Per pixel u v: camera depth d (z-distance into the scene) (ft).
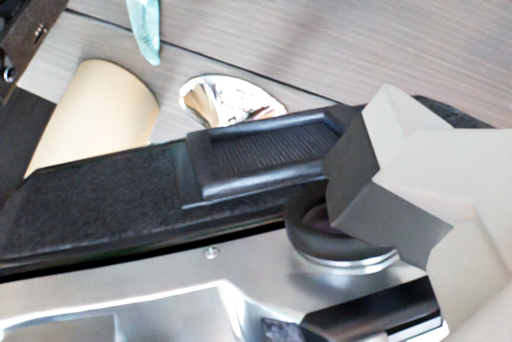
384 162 0.176
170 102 0.966
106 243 0.237
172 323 0.214
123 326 0.202
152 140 1.127
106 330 0.178
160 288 0.211
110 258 0.231
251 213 0.274
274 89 0.873
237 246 0.250
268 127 0.397
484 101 0.808
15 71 0.595
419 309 0.209
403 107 0.202
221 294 0.223
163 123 1.046
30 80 0.995
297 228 0.227
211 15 0.733
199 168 0.307
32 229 0.244
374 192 0.181
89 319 0.182
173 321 0.214
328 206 0.196
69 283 0.204
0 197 2.766
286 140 0.380
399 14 0.679
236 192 0.294
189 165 0.335
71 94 0.819
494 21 0.660
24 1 0.610
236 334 0.233
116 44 0.826
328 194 0.201
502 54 0.710
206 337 0.226
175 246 0.248
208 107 0.893
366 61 0.773
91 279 0.211
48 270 0.218
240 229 0.264
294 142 0.375
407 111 0.201
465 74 0.761
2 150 2.679
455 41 0.705
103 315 0.187
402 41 0.723
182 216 0.272
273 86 0.866
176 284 0.215
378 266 0.228
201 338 0.224
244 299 0.211
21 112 2.871
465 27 0.679
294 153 0.355
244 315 0.217
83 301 0.192
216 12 0.726
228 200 0.291
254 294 0.212
